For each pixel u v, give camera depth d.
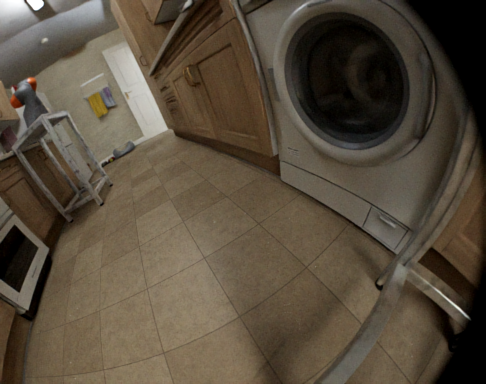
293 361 0.247
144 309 0.511
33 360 0.390
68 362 0.385
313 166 0.491
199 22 0.451
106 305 0.569
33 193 1.085
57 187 1.511
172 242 0.718
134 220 0.975
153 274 0.619
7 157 0.821
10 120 1.166
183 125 1.554
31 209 0.998
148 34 1.169
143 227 0.884
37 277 0.754
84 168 2.374
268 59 0.382
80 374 0.344
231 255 0.559
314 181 0.523
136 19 1.024
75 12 0.902
